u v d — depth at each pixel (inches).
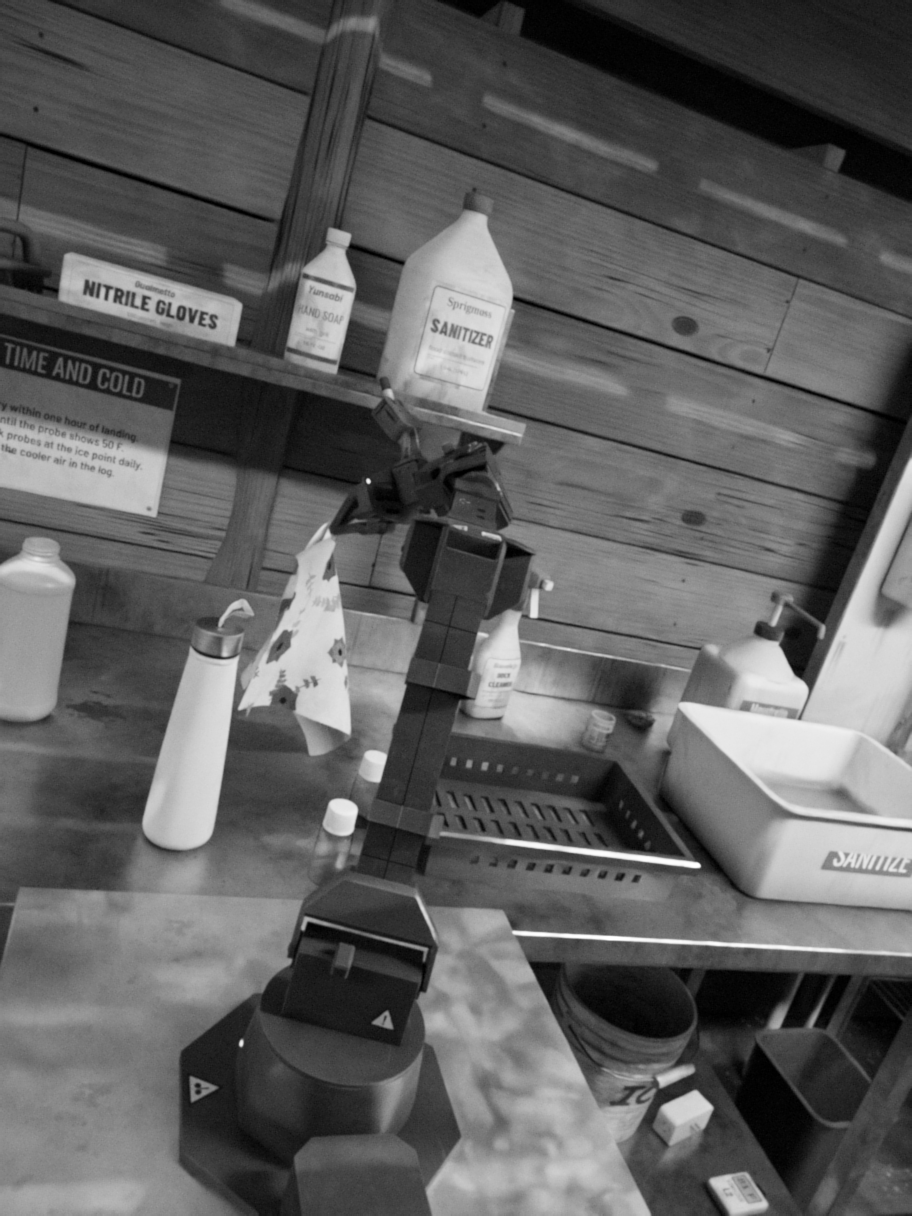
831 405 70.71
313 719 45.19
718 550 72.68
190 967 30.72
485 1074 30.00
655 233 62.19
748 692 58.64
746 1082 73.99
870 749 60.38
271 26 51.97
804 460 71.84
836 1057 75.43
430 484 39.18
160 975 30.01
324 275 48.66
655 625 73.62
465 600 26.02
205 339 45.65
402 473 40.83
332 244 48.62
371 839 25.49
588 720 66.08
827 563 76.02
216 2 50.87
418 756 25.71
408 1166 23.51
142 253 54.31
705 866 50.64
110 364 55.91
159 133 52.37
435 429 62.95
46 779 40.90
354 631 62.27
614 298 63.05
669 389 66.58
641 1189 59.08
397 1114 25.64
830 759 61.33
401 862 25.53
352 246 58.26
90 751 44.00
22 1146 23.36
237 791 44.37
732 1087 84.70
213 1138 24.69
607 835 50.40
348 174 55.54
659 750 64.57
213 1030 28.07
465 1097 28.87
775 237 64.60
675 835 46.94
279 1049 24.42
